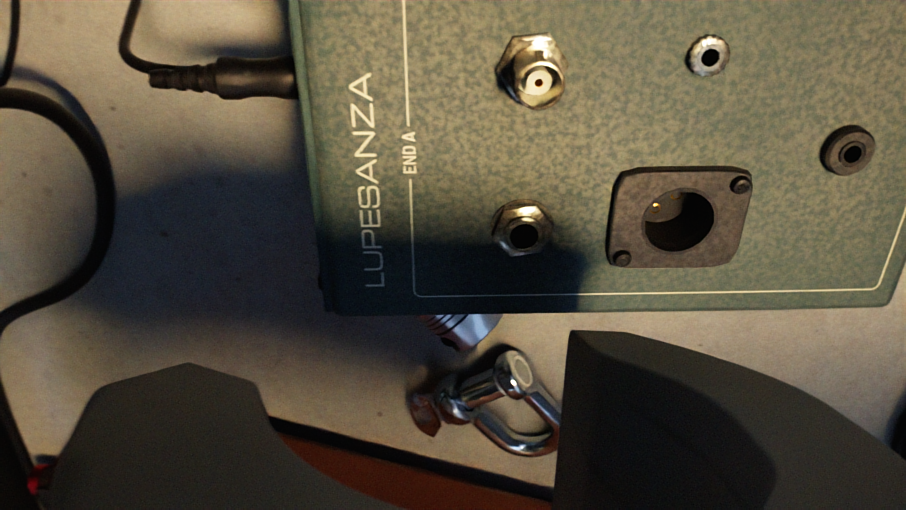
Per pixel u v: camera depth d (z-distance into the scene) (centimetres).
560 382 28.3
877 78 14.7
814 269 17.2
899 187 16.1
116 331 31.5
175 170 26.4
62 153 26.9
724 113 15.0
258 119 24.6
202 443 7.9
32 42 24.6
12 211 29.0
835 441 8.2
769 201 16.2
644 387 10.8
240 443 7.9
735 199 15.8
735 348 25.9
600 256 16.8
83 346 32.5
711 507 9.3
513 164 15.5
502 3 13.7
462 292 17.3
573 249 16.7
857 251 17.0
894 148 15.5
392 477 30.1
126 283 29.9
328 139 15.1
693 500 9.8
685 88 14.7
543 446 29.2
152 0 23.0
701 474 9.6
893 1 13.8
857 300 17.8
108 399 10.0
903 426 25.8
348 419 31.7
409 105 14.7
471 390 27.4
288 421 32.5
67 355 33.0
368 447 32.5
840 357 25.3
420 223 16.2
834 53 14.4
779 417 8.8
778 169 15.7
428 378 29.5
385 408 30.9
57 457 37.6
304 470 7.2
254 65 16.5
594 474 12.2
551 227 16.0
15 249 30.1
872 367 25.3
